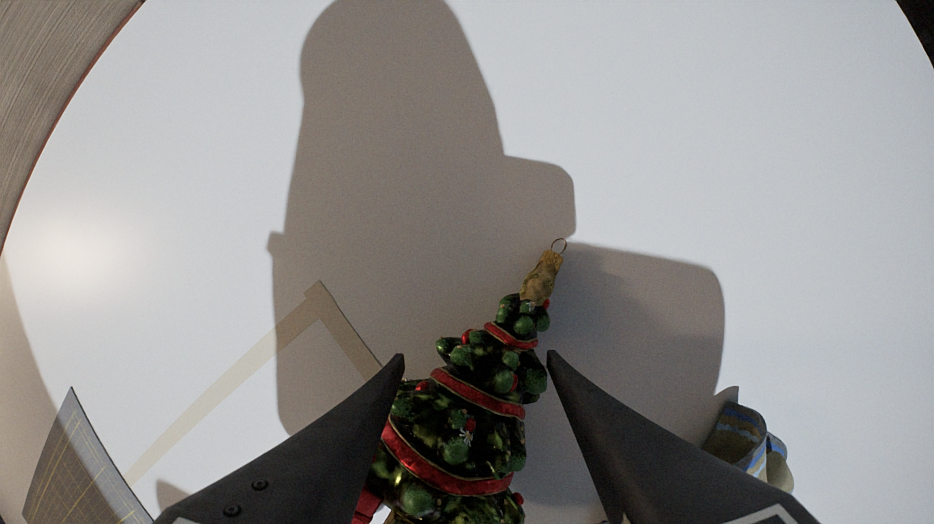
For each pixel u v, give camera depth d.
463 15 0.183
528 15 0.182
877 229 0.176
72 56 0.381
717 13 0.175
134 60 0.193
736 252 0.183
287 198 0.193
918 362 0.177
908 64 0.161
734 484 0.055
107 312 0.204
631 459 0.072
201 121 0.193
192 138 0.194
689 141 0.182
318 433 0.087
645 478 0.064
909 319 0.176
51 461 0.221
